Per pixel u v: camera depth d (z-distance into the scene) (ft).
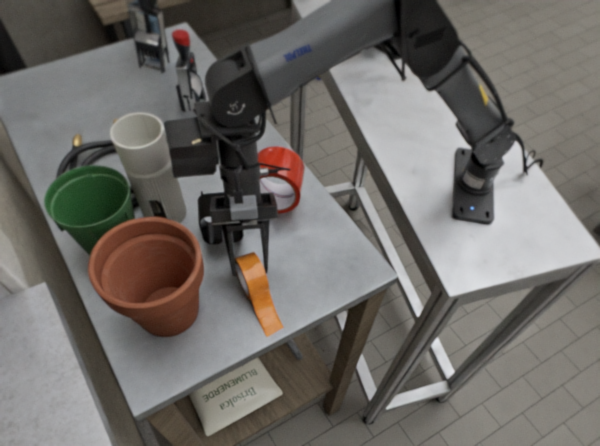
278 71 1.653
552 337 5.314
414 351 3.009
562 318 5.439
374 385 4.507
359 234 2.607
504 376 5.069
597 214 6.230
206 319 2.326
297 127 4.656
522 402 4.929
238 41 7.948
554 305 5.523
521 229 2.583
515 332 3.317
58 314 1.889
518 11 8.557
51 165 2.813
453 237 2.544
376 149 2.865
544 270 2.451
